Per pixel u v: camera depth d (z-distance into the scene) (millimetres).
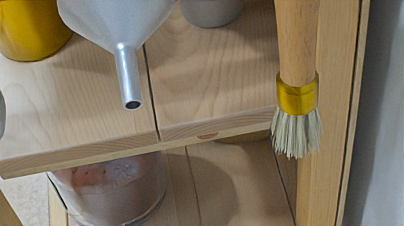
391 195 534
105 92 504
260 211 721
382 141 533
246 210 724
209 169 764
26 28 505
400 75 457
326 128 509
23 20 499
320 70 456
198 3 518
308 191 583
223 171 760
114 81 511
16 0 483
